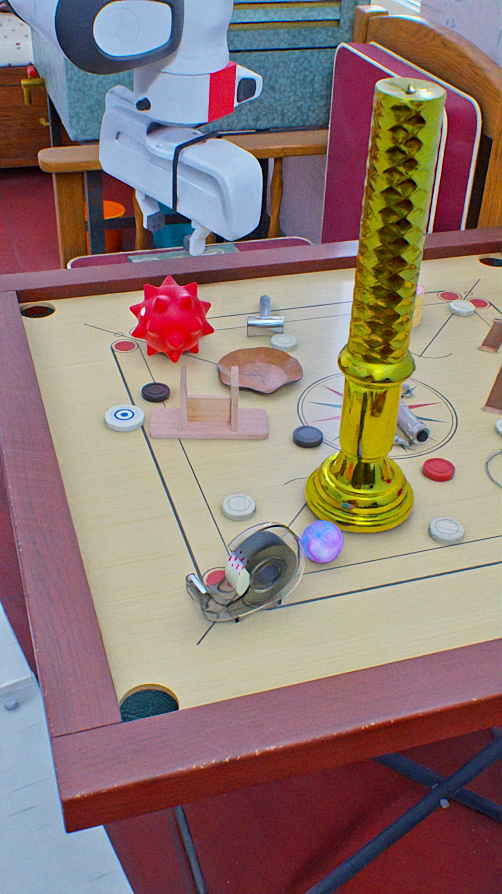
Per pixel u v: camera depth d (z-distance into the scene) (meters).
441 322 1.194
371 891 1.220
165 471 0.925
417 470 0.940
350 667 0.731
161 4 0.793
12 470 0.887
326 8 1.828
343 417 0.828
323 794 1.333
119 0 0.772
